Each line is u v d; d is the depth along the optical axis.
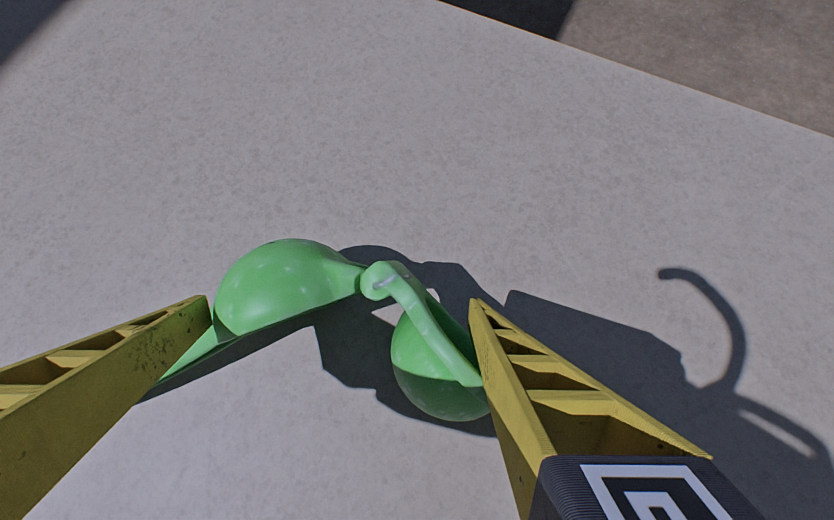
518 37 0.216
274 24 0.230
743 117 0.190
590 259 0.170
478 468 0.145
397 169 0.191
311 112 0.206
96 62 0.229
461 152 0.192
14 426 0.064
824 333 0.154
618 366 0.154
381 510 0.142
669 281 0.164
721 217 0.173
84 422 0.077
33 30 0.241
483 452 0.147
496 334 0.097
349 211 0.185
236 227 0.186
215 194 0.193
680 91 0.197
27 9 0.248
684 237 0.171
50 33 0.239
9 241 0.191
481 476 0.144
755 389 0.148
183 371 0.151
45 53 0.234
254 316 0.108
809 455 0.140
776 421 0.144
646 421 0.063
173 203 0.192
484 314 0.109
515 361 0.083
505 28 0.218
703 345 0.155
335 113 0.205
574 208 0.178
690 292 0.162
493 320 0.110
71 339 0.172
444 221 0.180
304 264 0.117
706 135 0.187
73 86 0.223
